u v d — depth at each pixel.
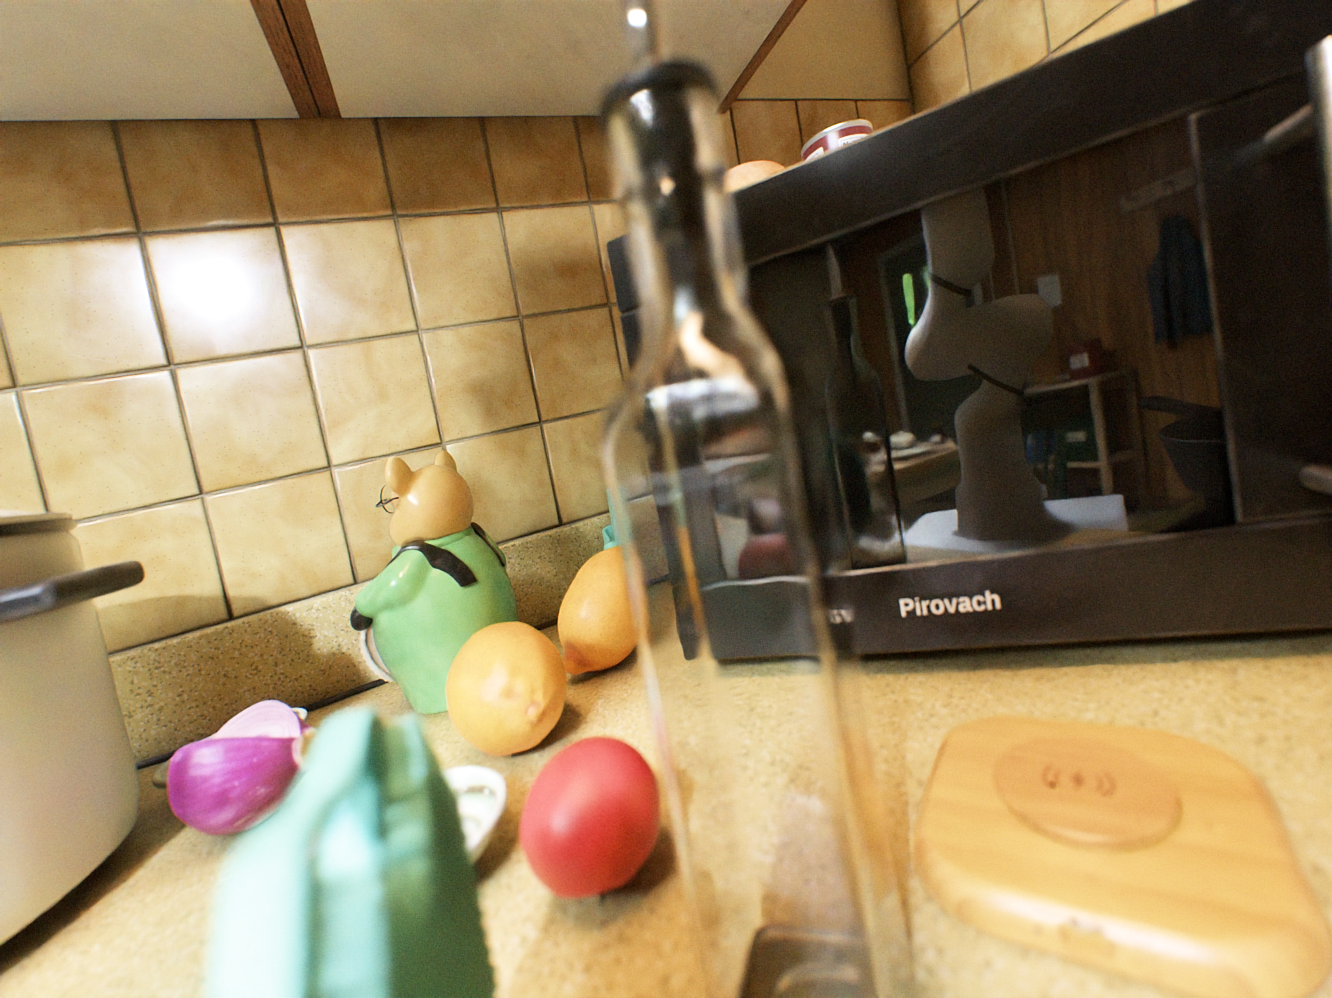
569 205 0.678
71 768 0.311
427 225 0.617
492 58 0.551
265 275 0.559
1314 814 0.192
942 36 0.815
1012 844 0.192
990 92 0.287
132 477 0.520
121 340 0.517
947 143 0.297
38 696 0.300
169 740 0.511
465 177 0.631
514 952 0.214
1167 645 0.310
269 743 0.338
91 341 0.510
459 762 0.371
